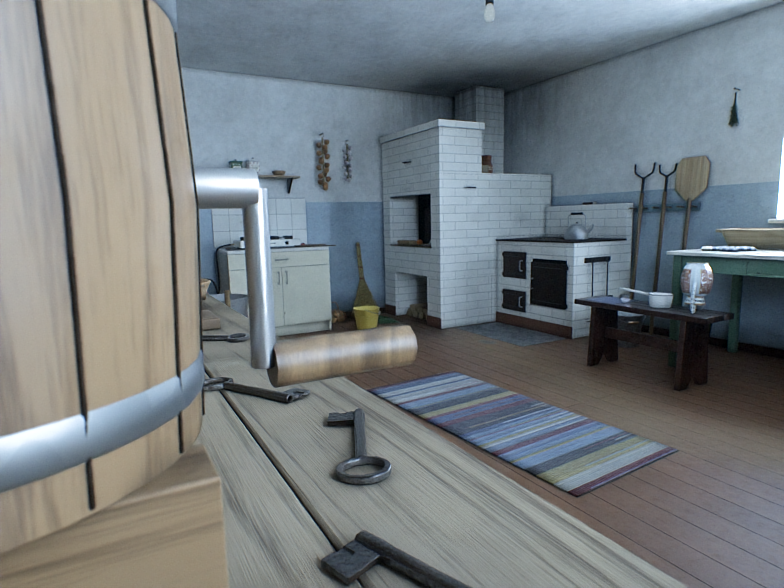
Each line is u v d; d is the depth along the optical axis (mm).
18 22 156
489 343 4237
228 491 389
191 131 4637
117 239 186
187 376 233
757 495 1870
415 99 5671
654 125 4289
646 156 4376
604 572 291
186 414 236
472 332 4659
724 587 1414
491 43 4113
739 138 3736
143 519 199
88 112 175
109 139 183
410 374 3438
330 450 455
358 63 4552
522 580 286
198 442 478
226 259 4406
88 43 176
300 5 3310
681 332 2969
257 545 323
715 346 3977
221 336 895
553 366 3545
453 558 306
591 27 3816
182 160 232
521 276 4757
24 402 165
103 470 189
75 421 177
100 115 179
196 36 3810
